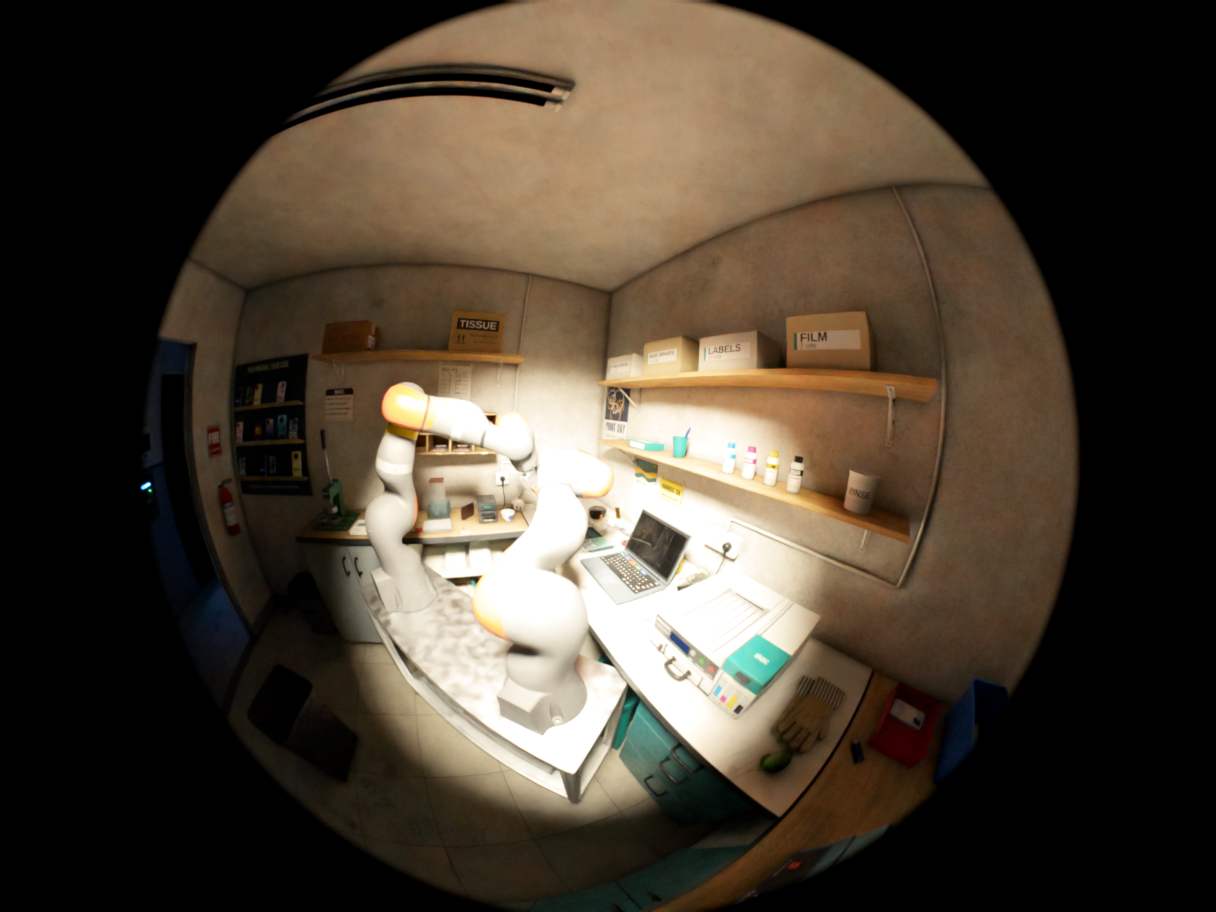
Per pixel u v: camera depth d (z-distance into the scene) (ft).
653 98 0.779
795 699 1.261
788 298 2.309
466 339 3.988
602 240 3.581
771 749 0.875
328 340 2.603
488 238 3.289
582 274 4.924
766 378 2.237
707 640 1.747
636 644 2.227
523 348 5.193
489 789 1.394
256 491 2.235
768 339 2.297
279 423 2.533
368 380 3.695
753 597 2.156
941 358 0.926
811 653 1.770
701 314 3.543
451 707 2.410
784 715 1.128
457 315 3.794
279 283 1.687
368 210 1.573
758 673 1.258
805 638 1.490
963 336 0.661
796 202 1.711
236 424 1.688
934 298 0.810
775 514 2.690
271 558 2.476
